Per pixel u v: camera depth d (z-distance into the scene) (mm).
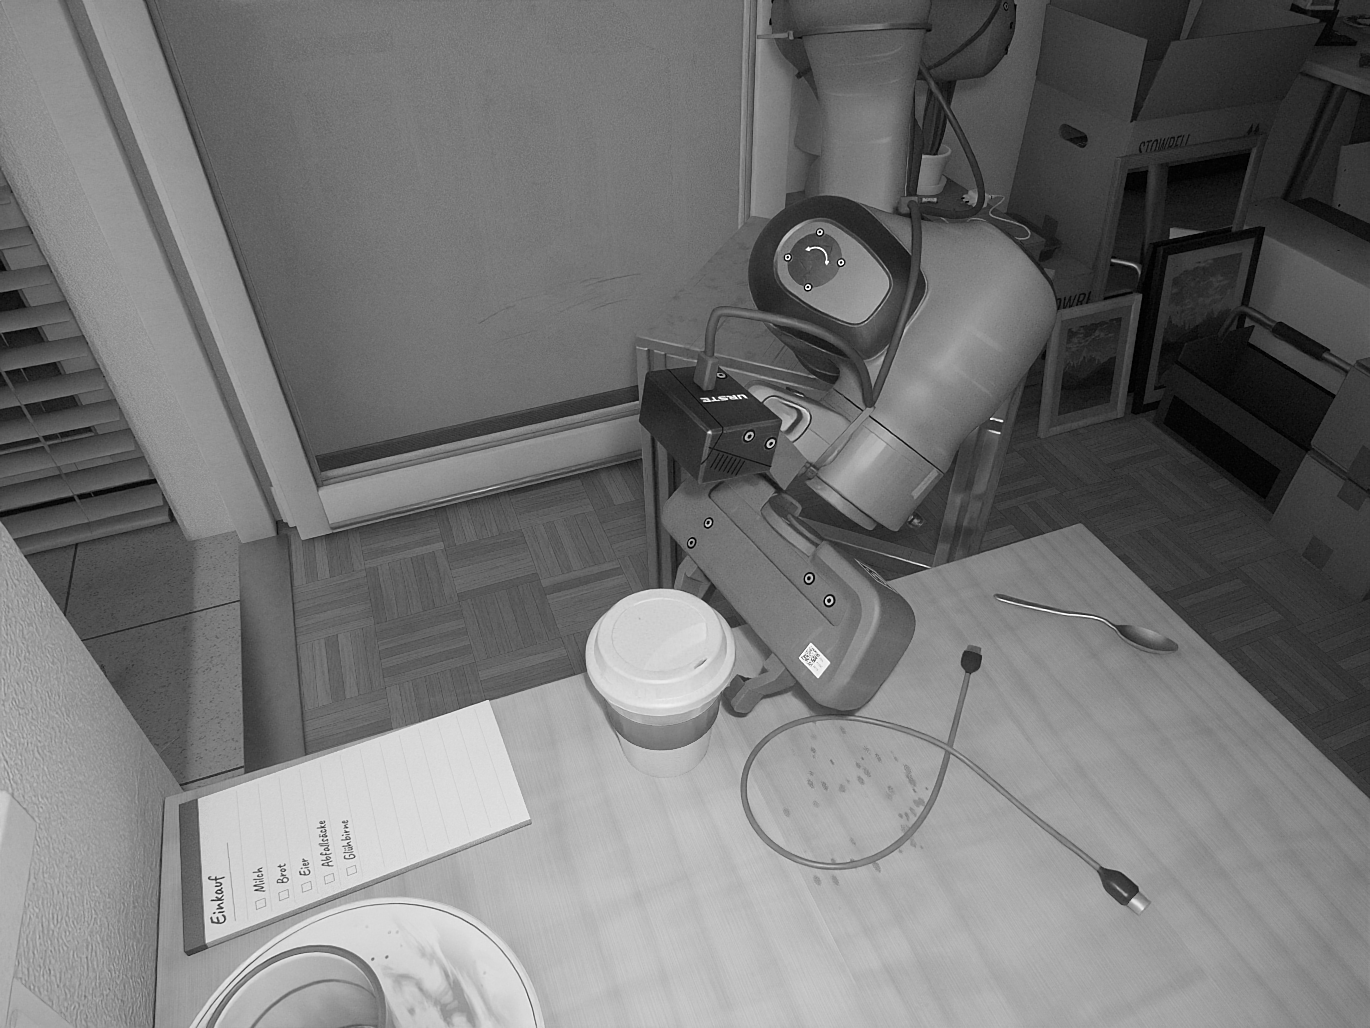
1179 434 2112
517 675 1636
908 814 599
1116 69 1832
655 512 1325
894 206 650
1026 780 617
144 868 589
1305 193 2662
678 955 533
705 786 616
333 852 576
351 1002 471
